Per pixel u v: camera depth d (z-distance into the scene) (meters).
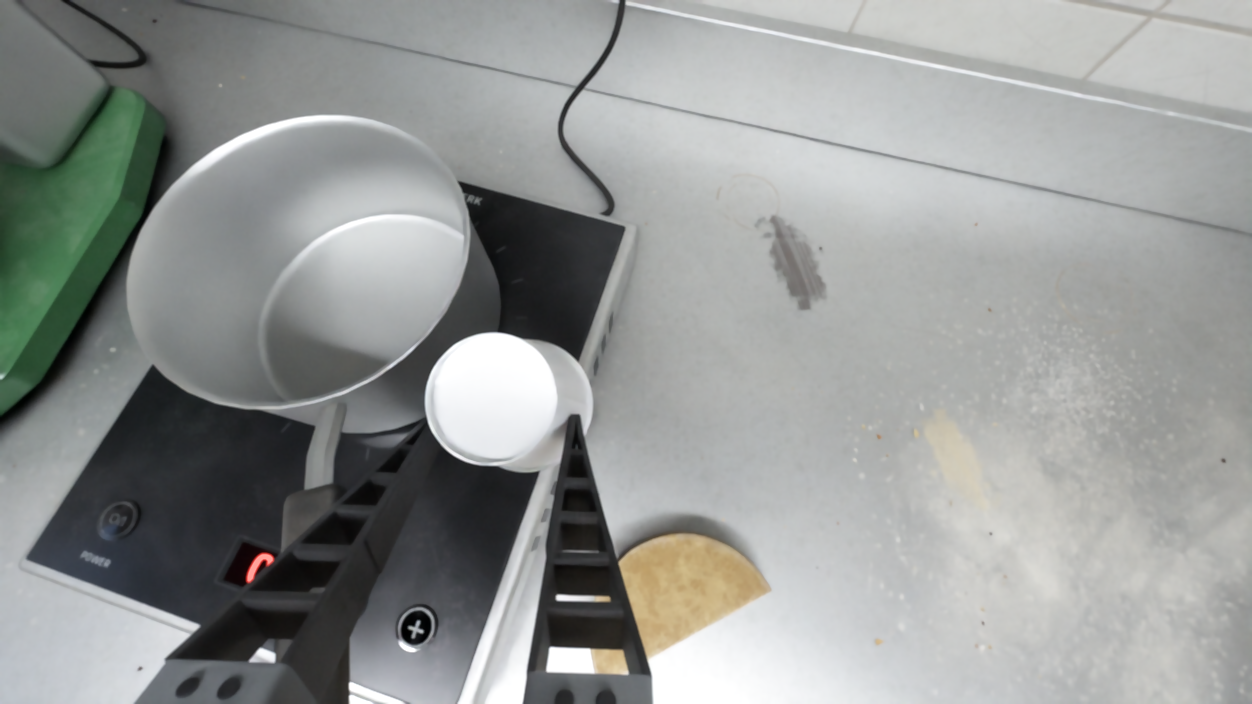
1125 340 0.425
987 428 0.398
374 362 0.335
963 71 0.393
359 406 0.261
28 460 0.383
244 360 0.313
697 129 0.496
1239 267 0.449
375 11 0.490
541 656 0.120
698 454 0.389
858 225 0.460
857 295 0.436
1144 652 0.347
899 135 0.462
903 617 0.353
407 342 0.340
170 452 0.320
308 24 0.529
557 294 0.360
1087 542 0.370
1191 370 0.416
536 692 0.108
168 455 0.319
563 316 0.354
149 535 0.303
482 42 0.490
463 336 0.284
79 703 0.331
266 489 0.313
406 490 0.171
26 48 0.381
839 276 0.442
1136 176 0.436
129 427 0.325
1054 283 0.442
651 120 0.499
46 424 0.392
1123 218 0.466
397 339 0.341
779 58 0.423
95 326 0.420
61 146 0.415
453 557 0.301
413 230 0.370
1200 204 0.445
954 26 0.383
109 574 0.296
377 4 0.481
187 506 0.309
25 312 0.378
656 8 0.412
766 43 0.413
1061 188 0.468
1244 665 0.345
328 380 0.331
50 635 0.344
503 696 0.334
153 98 0.502
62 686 0.334
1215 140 0.389
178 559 0.299
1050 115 0.406
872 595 0.357
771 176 0.478
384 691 0.278
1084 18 0.356
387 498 0.159
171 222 0.270
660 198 0.468
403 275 0.357
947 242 0.455
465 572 0.298
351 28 0.518
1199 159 0.407
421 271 0.358
